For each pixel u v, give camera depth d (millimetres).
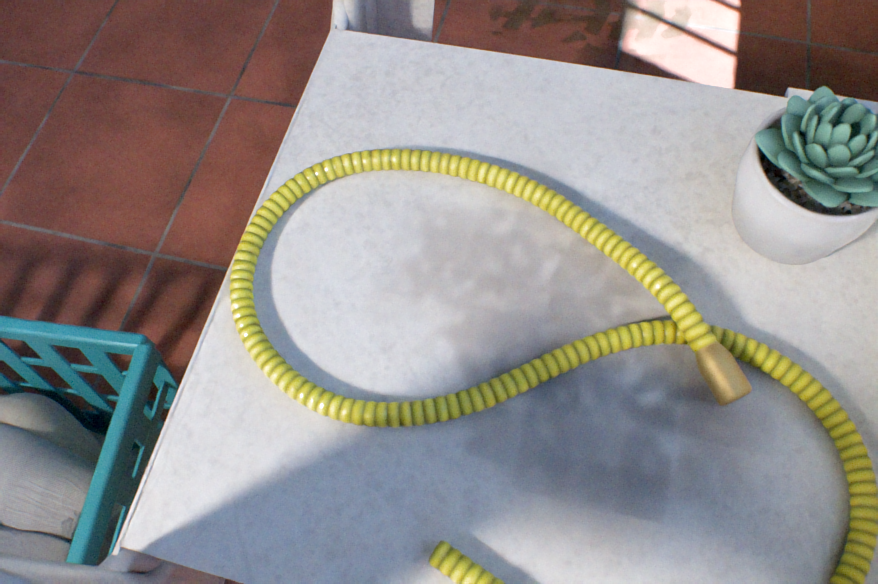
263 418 413
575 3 1208
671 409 403
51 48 1230
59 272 1027
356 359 427
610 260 447
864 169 373
